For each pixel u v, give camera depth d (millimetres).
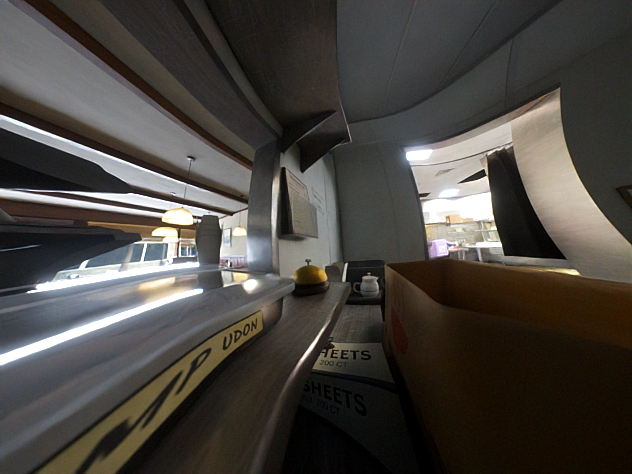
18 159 167
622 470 55
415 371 113
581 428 56
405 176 1343
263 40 276
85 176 186
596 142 924
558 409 57
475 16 1004
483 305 189
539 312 151
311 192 797
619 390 56
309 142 640
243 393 55
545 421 57
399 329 171
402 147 1356
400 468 137
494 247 2372
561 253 981
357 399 150
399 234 1342
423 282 290
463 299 218
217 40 264
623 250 865
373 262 1315
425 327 91
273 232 428
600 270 907
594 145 923
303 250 628
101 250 201
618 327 130
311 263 699
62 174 176
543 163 987
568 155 937
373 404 145
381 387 144
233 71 281
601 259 898
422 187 3858
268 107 388
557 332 58
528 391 58
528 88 1045
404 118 1353
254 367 66
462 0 947
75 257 194
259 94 345
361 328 403
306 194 670
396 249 1342
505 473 65
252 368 66
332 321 147
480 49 1121
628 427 55
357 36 919
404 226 1326
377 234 1432
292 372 64
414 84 1164
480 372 62
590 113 950
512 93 1064
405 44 984
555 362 57
